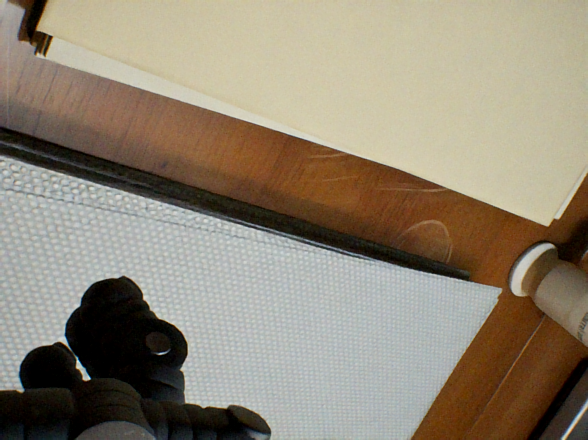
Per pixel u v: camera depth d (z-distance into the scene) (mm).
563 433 957
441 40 555
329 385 651
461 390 858
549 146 678
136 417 135
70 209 447
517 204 695
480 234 738
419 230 689
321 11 491
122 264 484
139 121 497
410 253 699
